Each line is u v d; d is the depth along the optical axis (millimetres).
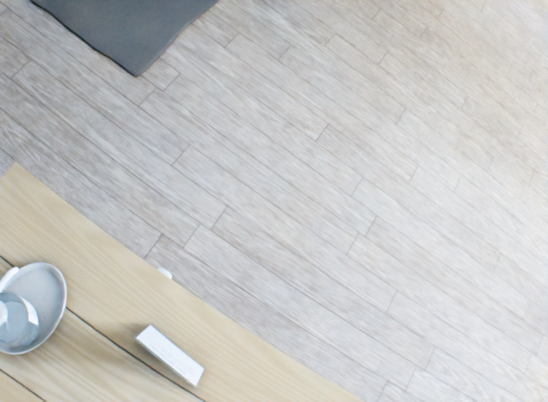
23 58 1415
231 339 743
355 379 1657
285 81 1897
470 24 2550
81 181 1418
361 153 1959
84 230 682
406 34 2294
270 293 1615
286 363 772
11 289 598
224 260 1575
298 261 1697
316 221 1776
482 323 1977
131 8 1663
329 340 1659
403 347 1780
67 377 607
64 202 678
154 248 1477
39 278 624
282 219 1717
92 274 670
